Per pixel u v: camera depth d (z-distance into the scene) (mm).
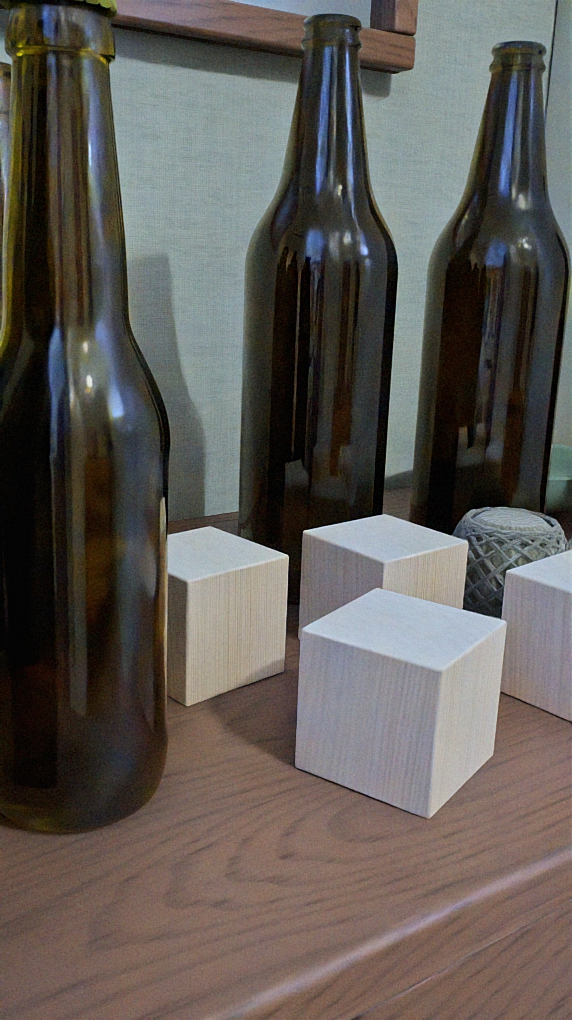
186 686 368
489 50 692
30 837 287
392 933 254
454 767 313
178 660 369
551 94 729
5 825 293
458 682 302
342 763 318
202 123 578
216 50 573
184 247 591
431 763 298
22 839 286
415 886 272
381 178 663
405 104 660
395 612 333
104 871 273
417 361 722
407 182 677
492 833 298
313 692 319
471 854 287
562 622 365
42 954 241
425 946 261
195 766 329
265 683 392
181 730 353
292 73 605
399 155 668
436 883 274
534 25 710
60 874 271
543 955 304
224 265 609
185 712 366
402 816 305
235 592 374
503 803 314
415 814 306
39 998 227
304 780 323
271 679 396
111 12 258
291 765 332
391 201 673
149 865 277
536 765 338
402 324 705
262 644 390
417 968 261
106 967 238
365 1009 253
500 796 318
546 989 310
